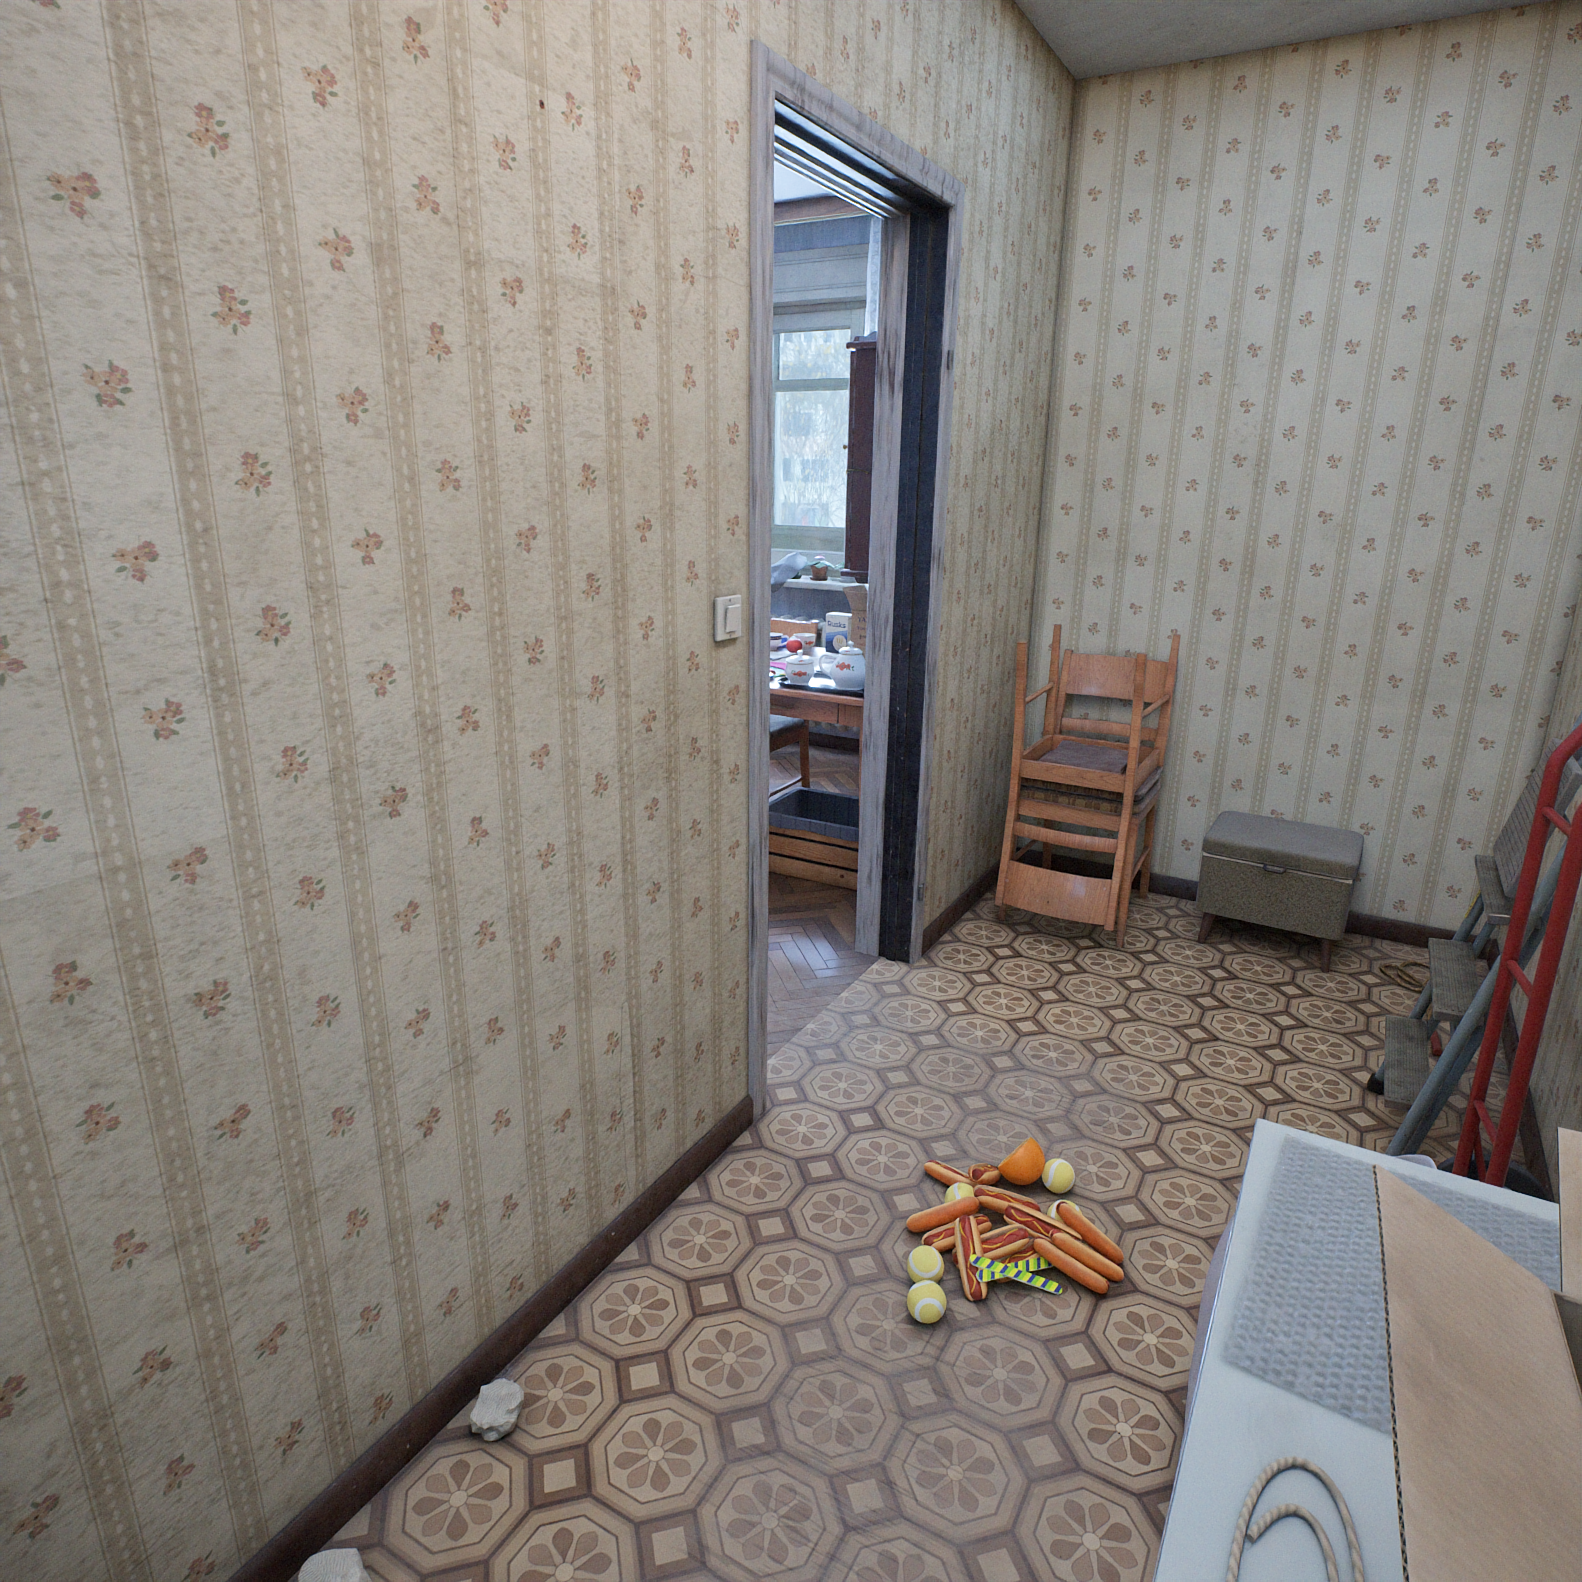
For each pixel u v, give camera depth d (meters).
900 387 2.617
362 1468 1.410
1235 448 3.138
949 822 3.164
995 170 2.666
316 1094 1.259
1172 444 3.224
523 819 1.503
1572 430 2.722
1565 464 2.747
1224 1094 2.418
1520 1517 0.436
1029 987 2.916
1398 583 3.010
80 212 0.891
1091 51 2.898
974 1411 1.582
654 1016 1.892
